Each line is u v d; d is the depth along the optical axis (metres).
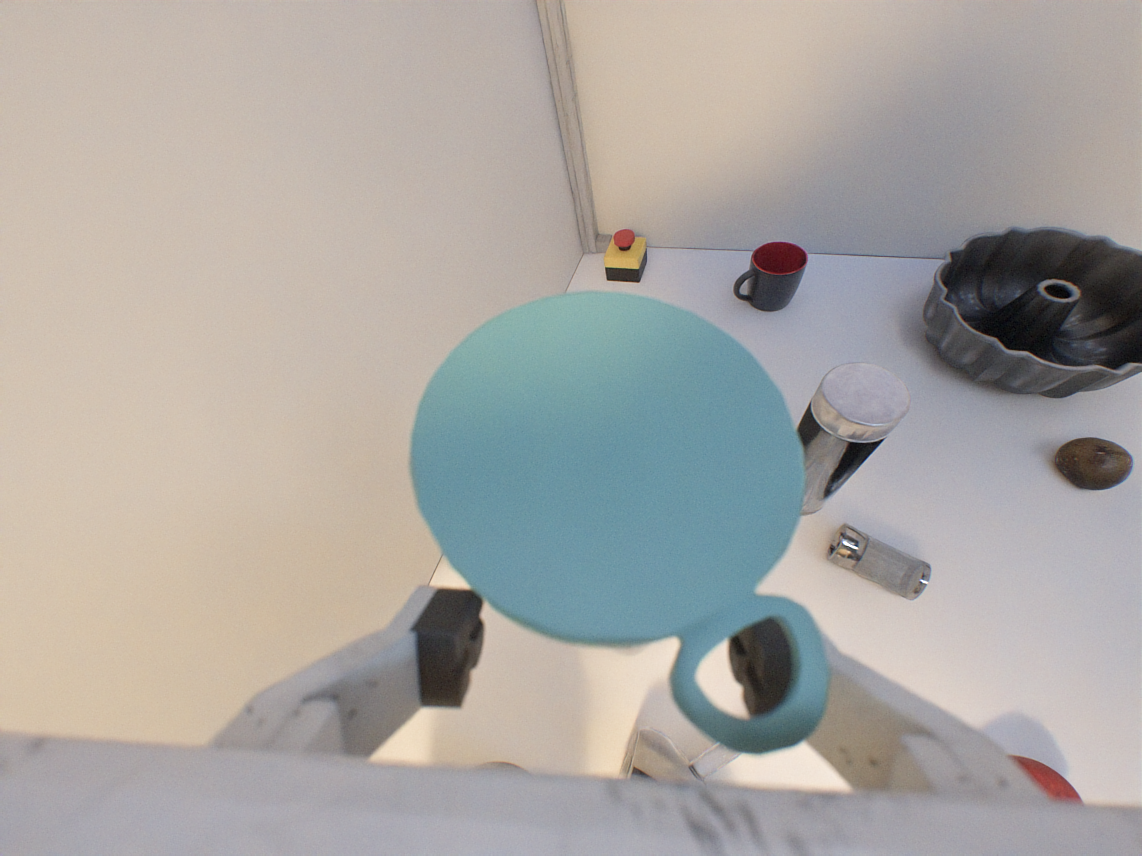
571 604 0.064
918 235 0.677
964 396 0.560
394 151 0.381
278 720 0.057
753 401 0.085
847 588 0.465
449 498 0.072
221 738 0.055
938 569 0.459
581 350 0.090
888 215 0.666
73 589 0.229
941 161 0.586
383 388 0.420
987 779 0.052
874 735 0.065
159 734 0.282
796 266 0.675
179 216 0.245
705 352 0.091
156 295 0.241
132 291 0.231
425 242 0.439
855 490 0.520
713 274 0.773
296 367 0.330
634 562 0.068
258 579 0.330
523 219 0.621
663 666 0.457
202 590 0.292
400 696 0.076
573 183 0.753
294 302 0.319
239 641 0.324
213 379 0.277
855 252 0.732
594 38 0.589
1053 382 0.487
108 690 0.251
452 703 0.081
